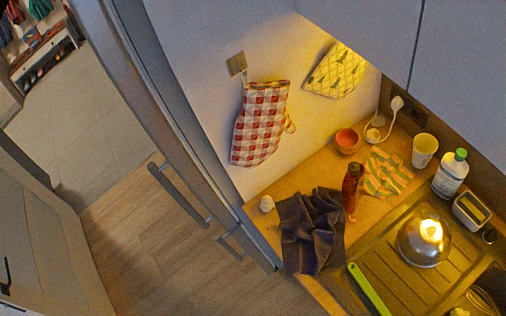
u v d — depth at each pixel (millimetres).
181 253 1843
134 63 494
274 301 1739
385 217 1020
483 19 336
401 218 1029
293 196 1051
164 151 685
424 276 940
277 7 610
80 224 1851
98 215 1928
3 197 999
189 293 1729
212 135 737
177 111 641
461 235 1004
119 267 1764
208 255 1848
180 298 1709
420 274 943
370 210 1040
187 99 615
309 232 997
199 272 1795
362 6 484
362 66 918
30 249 1075
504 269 938
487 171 954
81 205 1957
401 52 487
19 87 2456
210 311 1687
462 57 400
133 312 1633
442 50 420
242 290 1759
